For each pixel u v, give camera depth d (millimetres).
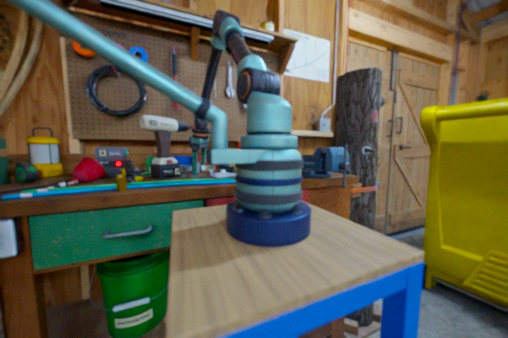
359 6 1772
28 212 478
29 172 696
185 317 191
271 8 1446
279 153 340
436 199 1301
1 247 452
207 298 215
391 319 328
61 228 514
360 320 1093
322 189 875
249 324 197
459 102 2479
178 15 978
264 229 324
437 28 2163
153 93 1114
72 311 985
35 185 667
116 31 1024
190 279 246
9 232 455
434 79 2303
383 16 1900
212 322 186
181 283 239
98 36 250
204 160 825
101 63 1011
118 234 532
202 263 281
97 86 1013
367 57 1880
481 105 1048
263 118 351
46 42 992
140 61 270
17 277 502
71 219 520
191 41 1123
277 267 272
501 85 2324
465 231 1208
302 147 1661
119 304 812
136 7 914
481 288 1133
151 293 865
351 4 1734
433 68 2308
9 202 464
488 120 1100
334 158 769
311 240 351
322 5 1617
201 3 1258
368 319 1101
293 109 1594
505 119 1049
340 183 874
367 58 1881
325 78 1691
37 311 525
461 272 1220
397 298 318
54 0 844
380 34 1783
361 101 997
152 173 824
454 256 1243
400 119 2152
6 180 691
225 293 223
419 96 2249
